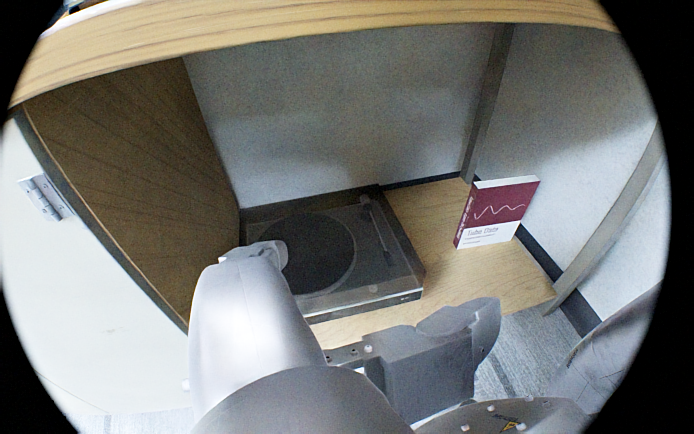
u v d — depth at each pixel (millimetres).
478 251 899
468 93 994
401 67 887
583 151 702
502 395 698
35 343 376
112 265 302
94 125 297
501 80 884
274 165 1029
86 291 321
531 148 886
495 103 1006
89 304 338
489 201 778
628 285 618
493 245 912
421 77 922
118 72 361
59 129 239
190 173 599
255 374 68
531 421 126
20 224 240
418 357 92
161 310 376
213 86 810
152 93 467
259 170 1030
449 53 884
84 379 480
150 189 411
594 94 632
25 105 193
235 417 50
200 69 771
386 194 1125
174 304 415
